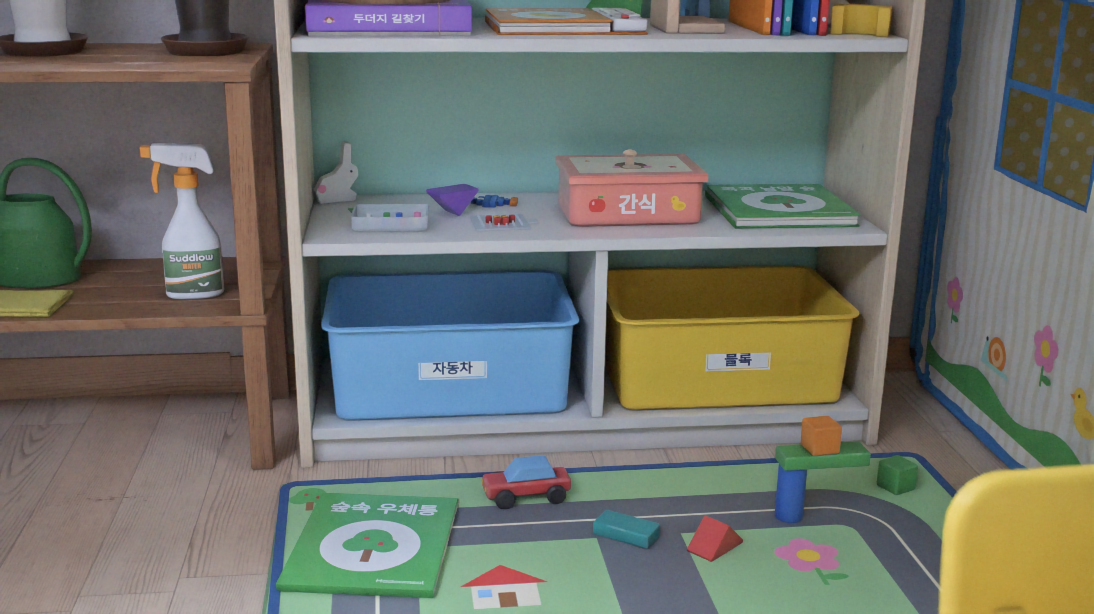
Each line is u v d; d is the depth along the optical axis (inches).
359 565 59.03
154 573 59.26
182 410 77.73
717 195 74.99
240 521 64.25
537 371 71.02
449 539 62.37
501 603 56.84
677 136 78.43
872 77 71.78
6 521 63.88
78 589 57.82
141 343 79.41
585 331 73.34
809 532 63.60
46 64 63.44
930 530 63.99
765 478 69.42
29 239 69.82
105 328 66.07
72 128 74.53
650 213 70.66
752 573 59.68
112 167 75.57
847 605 57.11
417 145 76.63
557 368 71.10
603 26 66.32
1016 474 24.16
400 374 70.07
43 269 70.51
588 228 70.16
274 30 74.08
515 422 71.08
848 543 62.58
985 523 23.95
